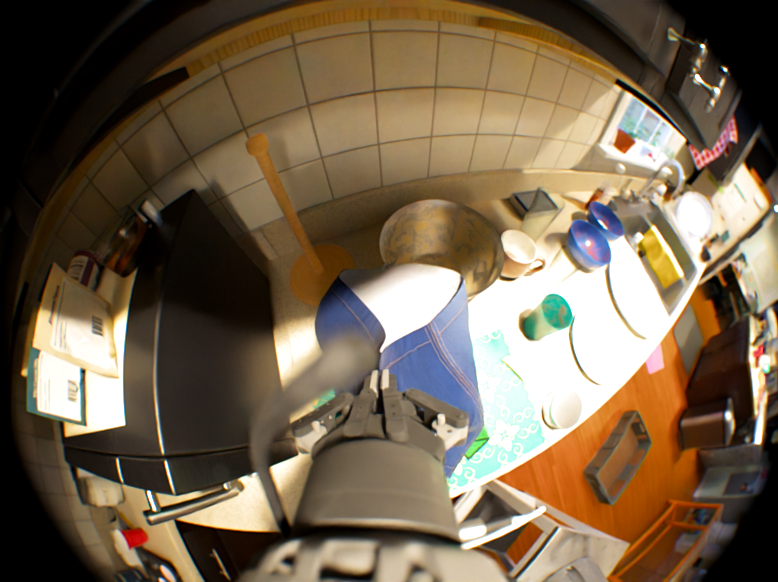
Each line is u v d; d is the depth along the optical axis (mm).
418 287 356
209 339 226
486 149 446
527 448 349
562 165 533
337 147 356
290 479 336
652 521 558
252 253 482
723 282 1027
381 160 414
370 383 209
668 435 910
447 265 510
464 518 788
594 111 334
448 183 503
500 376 409
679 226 617
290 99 242
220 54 119
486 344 435
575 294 479
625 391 1158
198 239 238
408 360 283
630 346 416
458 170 492
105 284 170
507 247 499
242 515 289
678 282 526
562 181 582
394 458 86
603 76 218
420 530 57
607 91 261
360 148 375
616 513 750
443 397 298
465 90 300
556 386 396
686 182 758
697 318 1333
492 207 590
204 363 204
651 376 1168
